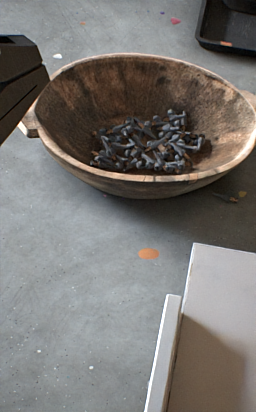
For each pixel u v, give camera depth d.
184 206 1.919
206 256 0.792
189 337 0.740
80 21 2.264
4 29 2.225
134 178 1.811
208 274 0.780
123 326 1.725
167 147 1.987
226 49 2.218
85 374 1.655
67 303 1.747
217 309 0.759
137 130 1.999
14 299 1.744
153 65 2.032
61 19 2.264
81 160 1.920
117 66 2.023
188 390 0.710
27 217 1.870
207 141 1.987
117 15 2.289
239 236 1.880
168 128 1.993
